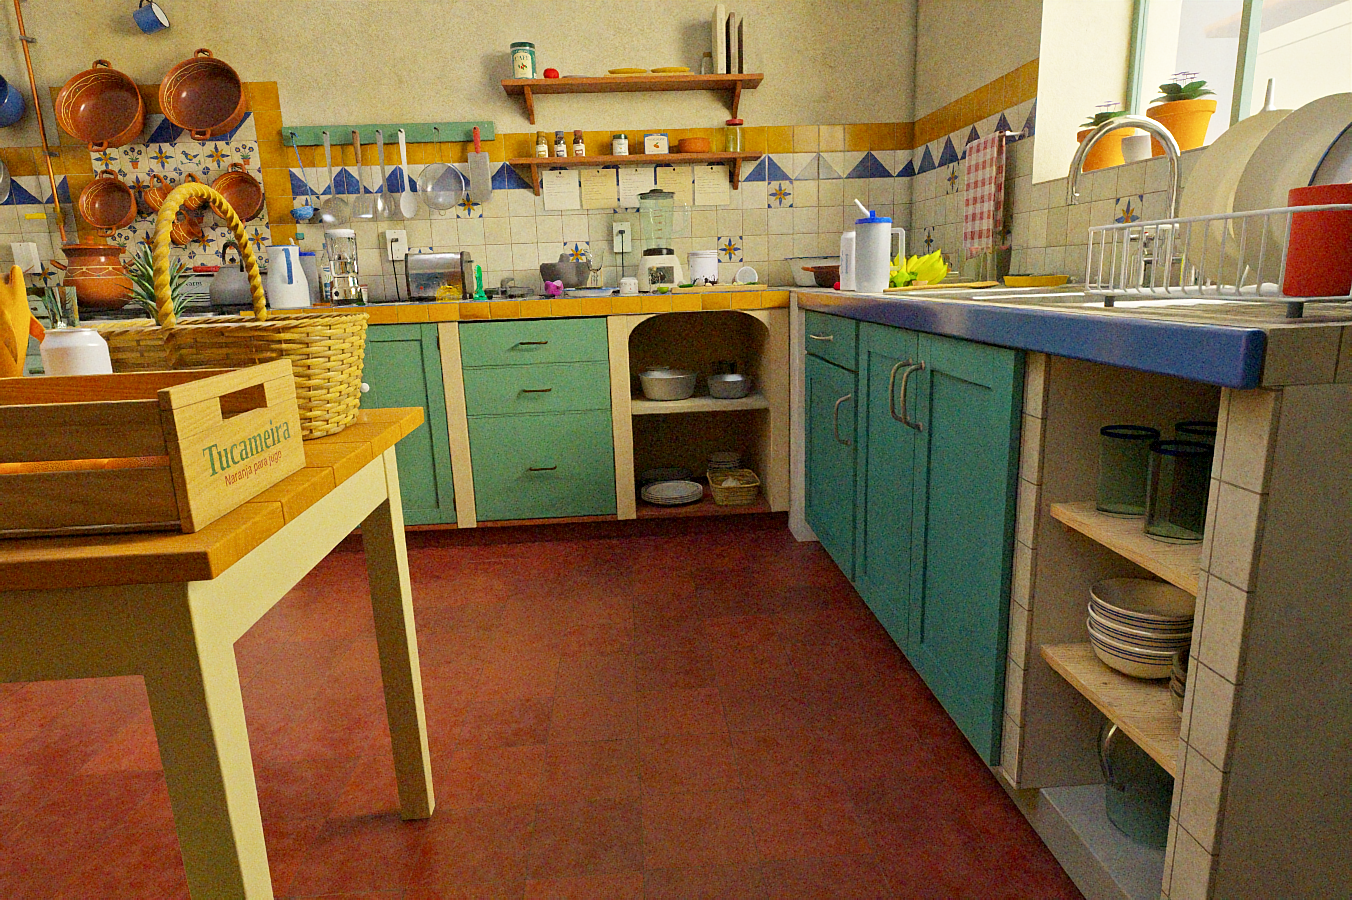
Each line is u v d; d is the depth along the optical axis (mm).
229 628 786
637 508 3046
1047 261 2265
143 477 702
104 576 669
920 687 1878
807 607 2343
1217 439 853
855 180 3262
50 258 3141
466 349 2801
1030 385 1242
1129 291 1181
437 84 3088
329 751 1708
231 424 790
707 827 1432
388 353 2795
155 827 1487
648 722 1774
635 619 2305
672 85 3051
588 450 2909
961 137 2787
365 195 3160
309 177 3133
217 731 755
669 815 1467
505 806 1509
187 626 724
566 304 2776
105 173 3085
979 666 1432
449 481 2903
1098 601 1183
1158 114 1834
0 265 3135
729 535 3005
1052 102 2284
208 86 3033
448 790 1563
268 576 884
